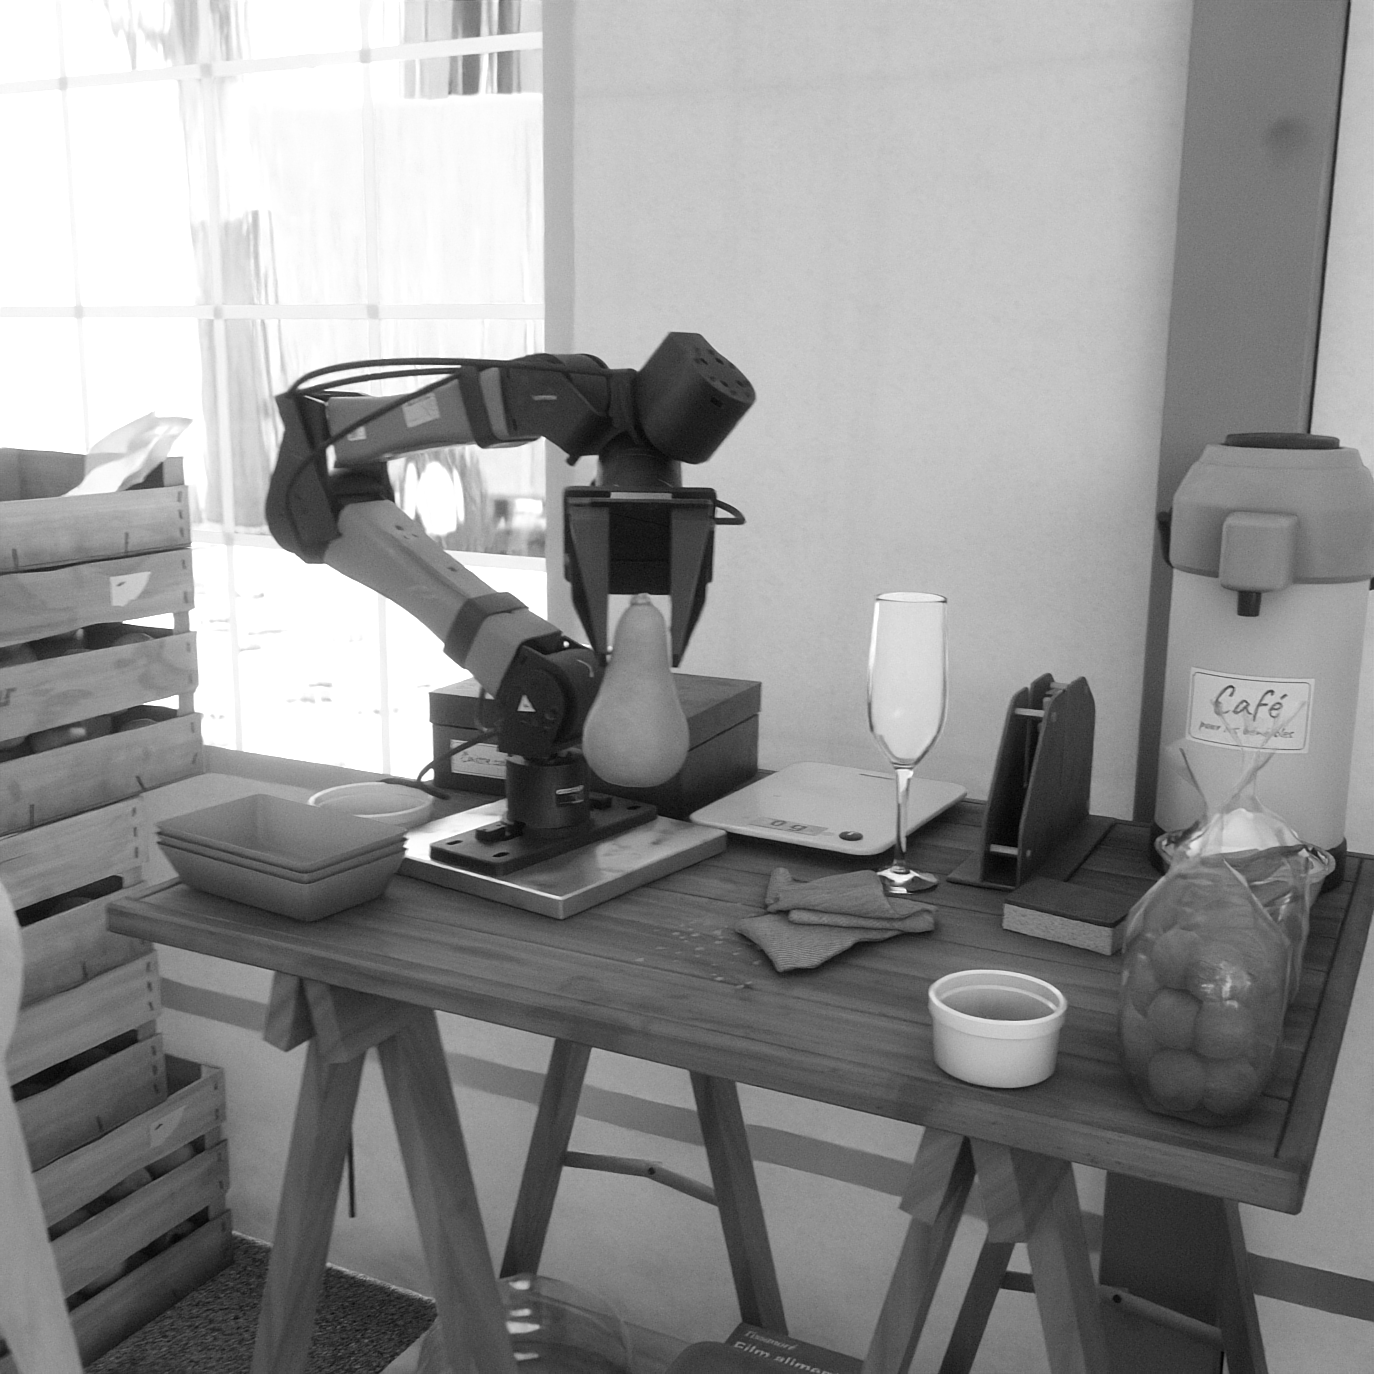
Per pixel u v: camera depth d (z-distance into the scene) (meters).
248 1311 1.902
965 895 1.146
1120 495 1.377
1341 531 1.091
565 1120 1.572
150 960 1.813
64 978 1.699
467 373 1.139
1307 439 1.109
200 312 1.811
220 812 1.175
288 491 1.163
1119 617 1.396
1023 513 1.423
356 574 1.224
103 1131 1.777
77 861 1.698
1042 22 1.339
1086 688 1.272
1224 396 1.272
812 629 1.542
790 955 0.997
